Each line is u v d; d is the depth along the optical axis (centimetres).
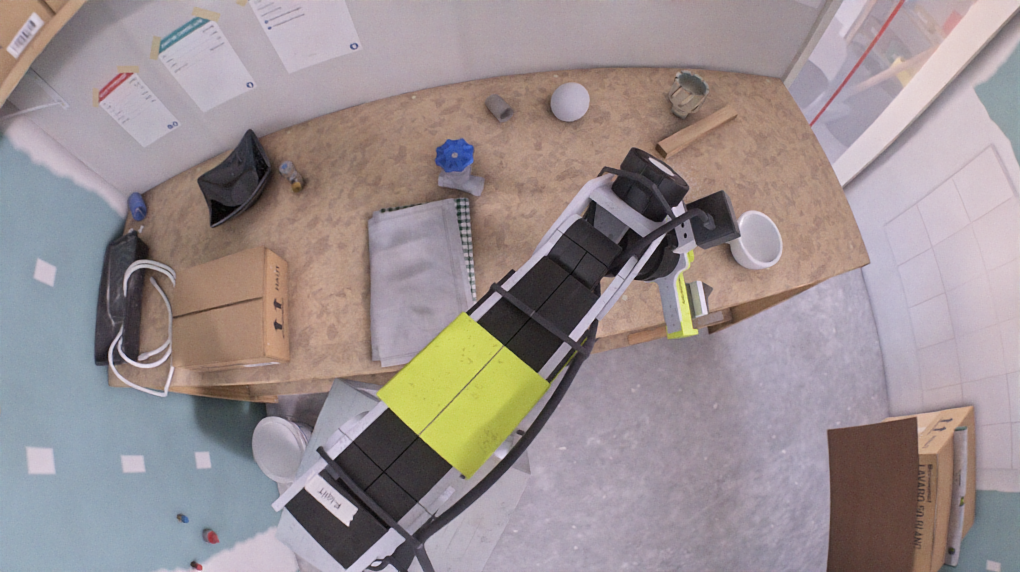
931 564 37.5
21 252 26.6
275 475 99.4
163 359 50.6
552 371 23.1
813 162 61.3
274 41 47.0
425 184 60.0
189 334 45.2
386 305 52.6
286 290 54.5
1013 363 37.7
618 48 64.5
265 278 48.6
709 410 121.3
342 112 66.2
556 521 111.5
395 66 61.2
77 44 22.4
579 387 126.3
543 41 61.6
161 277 56.6
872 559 66.2
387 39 54.8
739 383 123.6
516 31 58.5
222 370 50.8
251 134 58.3
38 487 19.1
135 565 34.6
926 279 88.8
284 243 57.6
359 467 18.2
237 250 57.7
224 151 66.9
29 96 21.0
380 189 60.0
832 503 100.4
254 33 43.7
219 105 54.6
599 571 104.0
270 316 48.2
